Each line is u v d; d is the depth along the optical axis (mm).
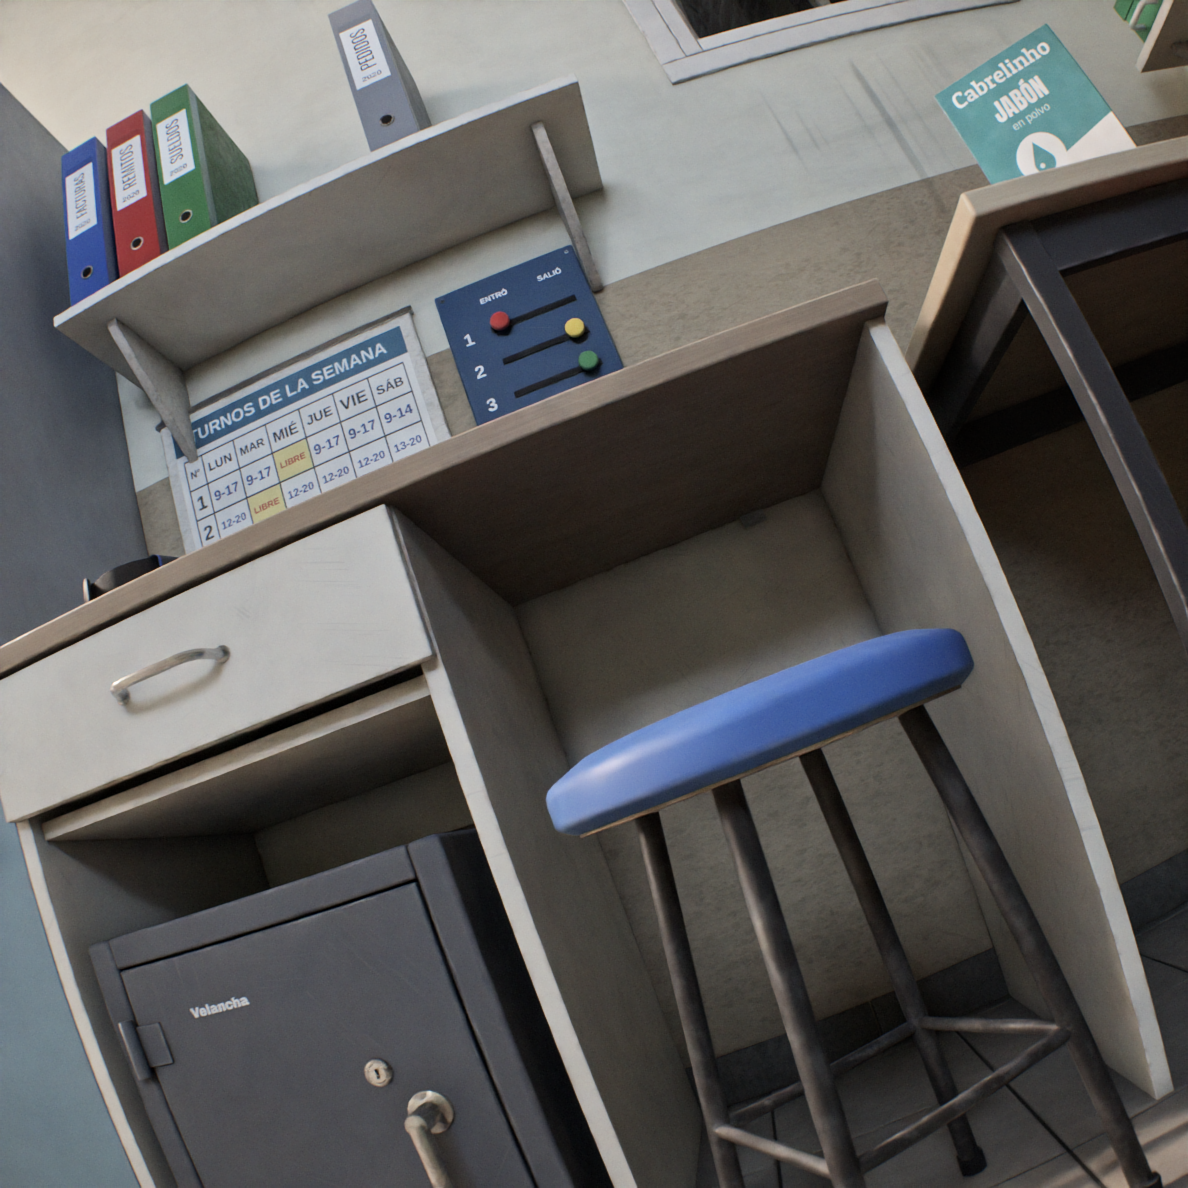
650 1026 1096
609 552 1245
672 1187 840
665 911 687
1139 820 1203
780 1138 1008
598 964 952
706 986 1241
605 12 1532
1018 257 714
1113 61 1407
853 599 1275
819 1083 509
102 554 1301
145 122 1316
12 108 1312
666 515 1179
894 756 1264
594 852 1206
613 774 562
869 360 856
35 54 1739
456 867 815
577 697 1297
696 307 1407
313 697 805
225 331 1444
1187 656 1232
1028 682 754
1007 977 1158
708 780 539
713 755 532
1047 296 705
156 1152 792
